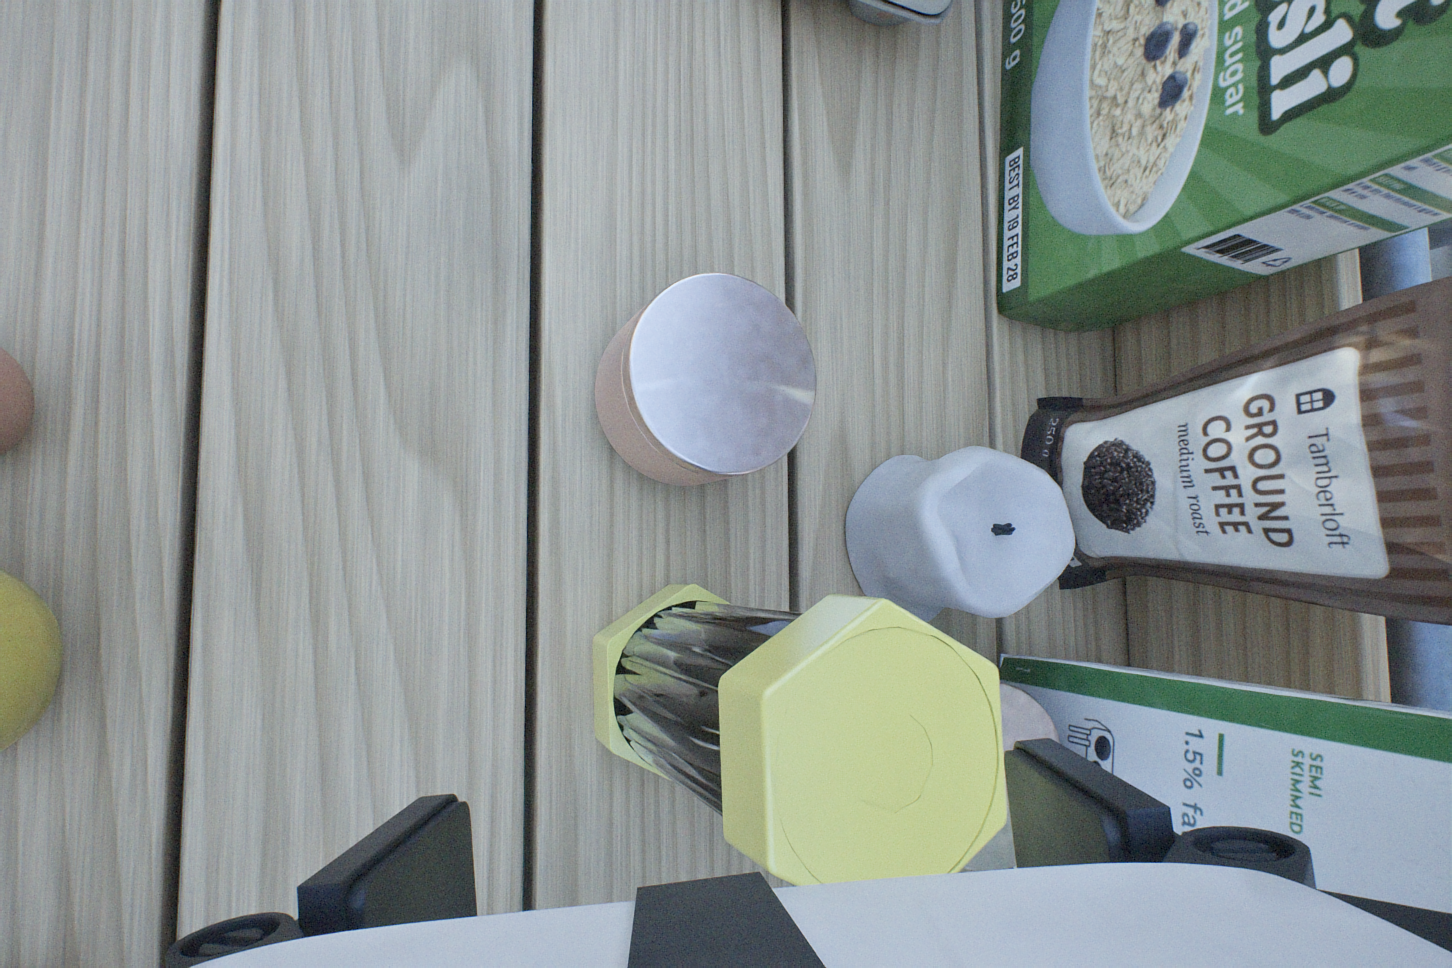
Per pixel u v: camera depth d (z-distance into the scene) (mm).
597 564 341
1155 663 436
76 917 265
